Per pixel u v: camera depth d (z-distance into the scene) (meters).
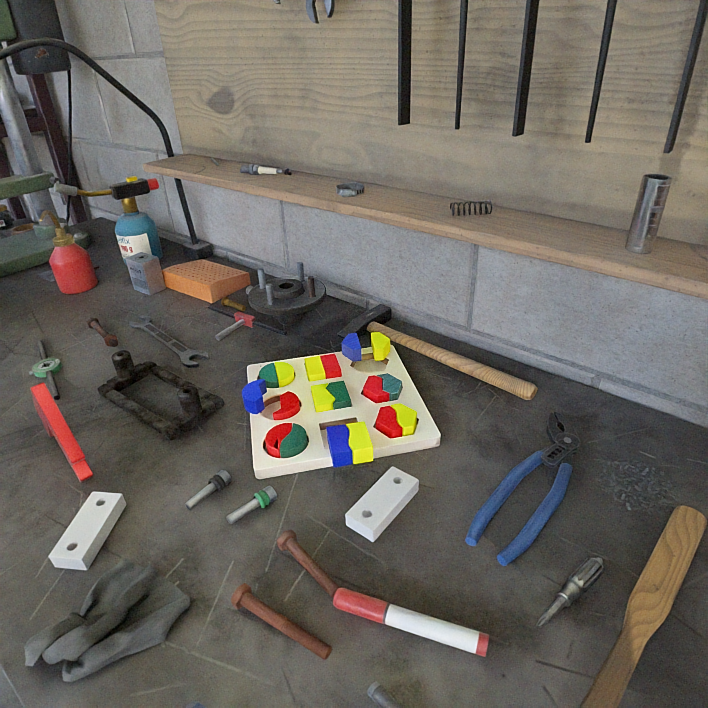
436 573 0.474
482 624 0.431
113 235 1.341
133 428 0.666
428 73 0.640
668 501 0.533
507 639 0.419
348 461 0.573
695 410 0.637
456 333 0.832
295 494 0.563
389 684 0.392
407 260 0.829
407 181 0.735
